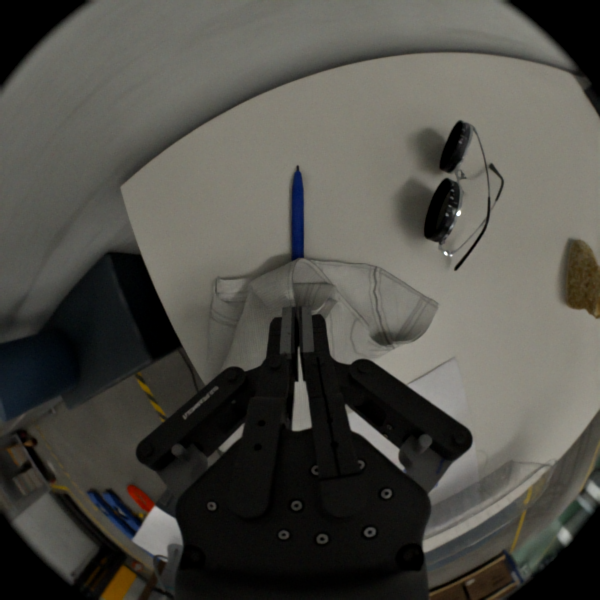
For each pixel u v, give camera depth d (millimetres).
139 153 193
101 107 110
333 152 193
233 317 202
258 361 192
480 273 192
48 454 1325
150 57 95
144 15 55
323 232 199
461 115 177
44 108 67
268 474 59
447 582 1185
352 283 198
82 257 286
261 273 205
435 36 143
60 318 339
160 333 378
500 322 194
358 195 195
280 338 123
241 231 203
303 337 117
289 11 100
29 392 211
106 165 175
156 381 1088
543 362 192
